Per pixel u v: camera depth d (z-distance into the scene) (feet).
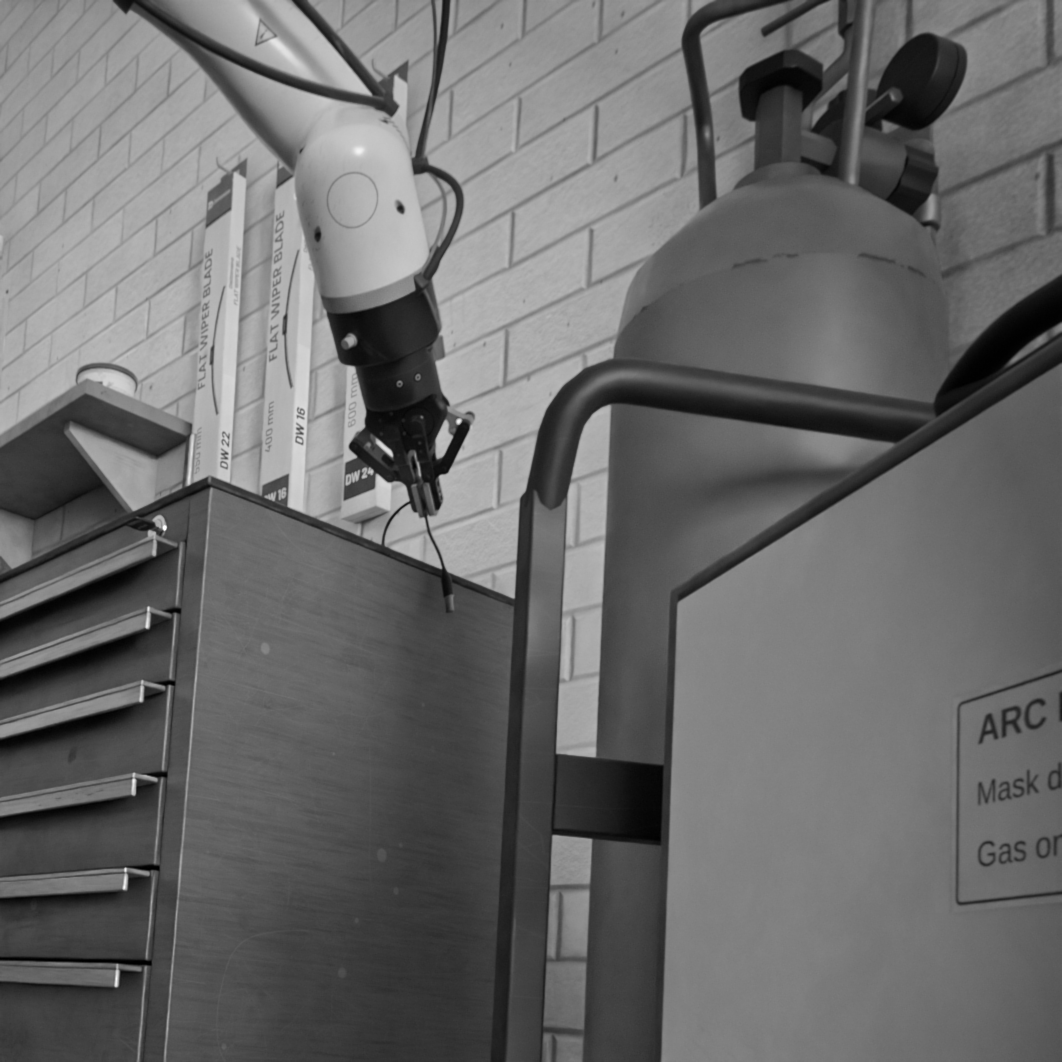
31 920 4.016
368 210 3.535
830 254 2.398
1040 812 1.211
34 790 4.115
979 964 1.274
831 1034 1.499
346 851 3.826
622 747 2.525
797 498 2.351
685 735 1.916
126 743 3.714
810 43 4.026
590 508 4.467
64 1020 3.779
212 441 6.227
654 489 2.527
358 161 3.461
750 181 2.713
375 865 3.898
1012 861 1.240
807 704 1.610
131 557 3.668
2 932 4.157
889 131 3.777
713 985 1.770
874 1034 1.423
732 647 1.804
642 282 2.666
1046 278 3.373
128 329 7.240
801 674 1.629
